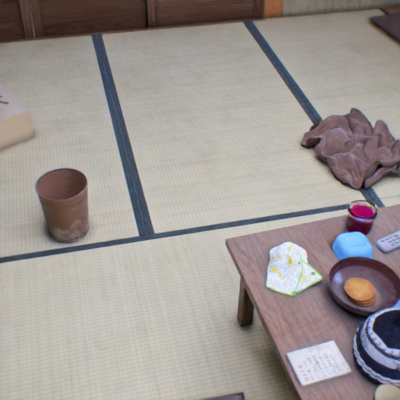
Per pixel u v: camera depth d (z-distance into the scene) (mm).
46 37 3413
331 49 3370
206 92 2988
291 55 3306
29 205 2318
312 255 1683
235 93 2986
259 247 1703
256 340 1859
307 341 1461
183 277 2051
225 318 1922
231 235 2213
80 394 1707
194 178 2465
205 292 2002
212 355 1814
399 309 1397
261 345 1845
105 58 3239
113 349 1824
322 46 3397
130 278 2043
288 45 3398
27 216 2270
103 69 3146
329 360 1407
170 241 2183
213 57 3271
